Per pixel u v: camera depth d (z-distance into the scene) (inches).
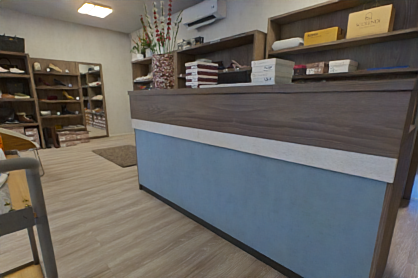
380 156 34.20
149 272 53.54
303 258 47.39
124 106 239.74
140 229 70.90
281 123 44.88
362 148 35.55
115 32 221.41
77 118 209.49
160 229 70.88
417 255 58.98
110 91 227.20
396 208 47.42
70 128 200.93
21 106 179.96
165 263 56.43
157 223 74.24
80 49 203.03
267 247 53.85
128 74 237.16
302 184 44.94
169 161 79.39
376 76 91.55
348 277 41.36
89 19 188.83
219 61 145.99
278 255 51.90
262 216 53.45
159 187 87.66
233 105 53.00
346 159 37.59
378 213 36.37
